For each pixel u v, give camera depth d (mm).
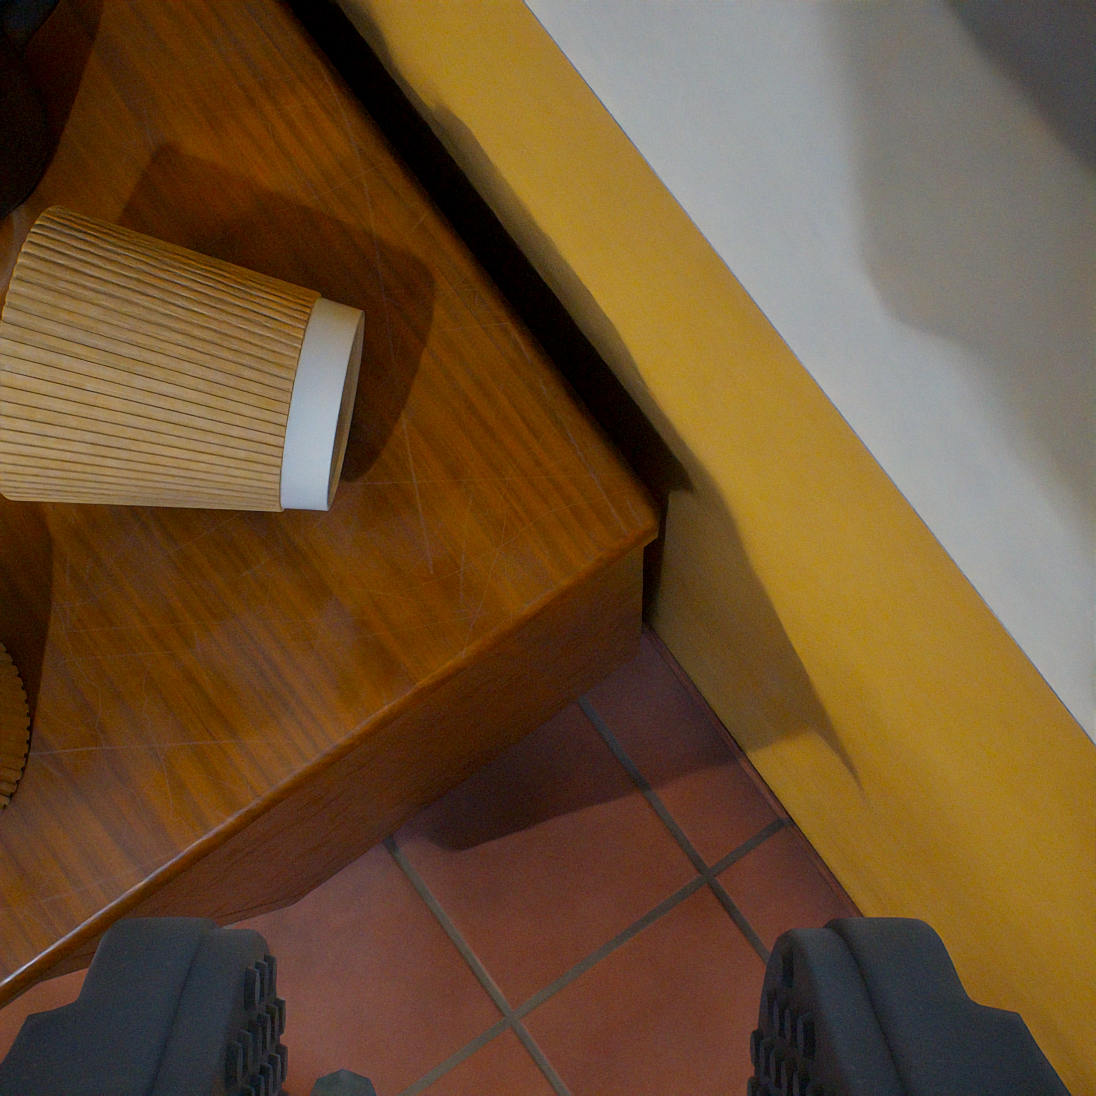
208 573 639
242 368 564
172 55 667
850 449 413
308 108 661
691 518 749
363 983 1423
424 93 652
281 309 576
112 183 662
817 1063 109
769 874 1416
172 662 635
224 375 562
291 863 1035
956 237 267
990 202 246
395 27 614
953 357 304
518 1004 1413
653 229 451
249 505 594
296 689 631
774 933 1409
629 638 1162
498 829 1433
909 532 413
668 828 1425
